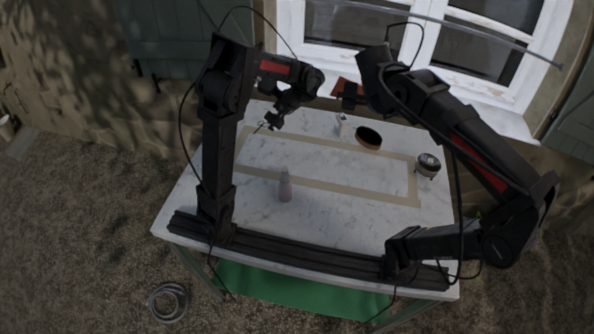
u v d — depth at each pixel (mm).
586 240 1521
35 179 1769
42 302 1134
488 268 1464
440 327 1247
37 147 2026
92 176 1836
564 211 1437
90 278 1321
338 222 737
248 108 1051
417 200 790
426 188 822
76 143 2072
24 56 1433
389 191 811
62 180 1788
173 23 1050
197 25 1048
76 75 1506
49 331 1023
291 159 883
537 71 1058
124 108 1660
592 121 851
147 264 1434
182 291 1332
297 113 1039
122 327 1168
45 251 1373
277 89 737
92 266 1374
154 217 1648
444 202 787
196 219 692
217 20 1001
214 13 979
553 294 1277
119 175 1858
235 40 415
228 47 459
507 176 245
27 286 1168
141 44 1122
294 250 648
